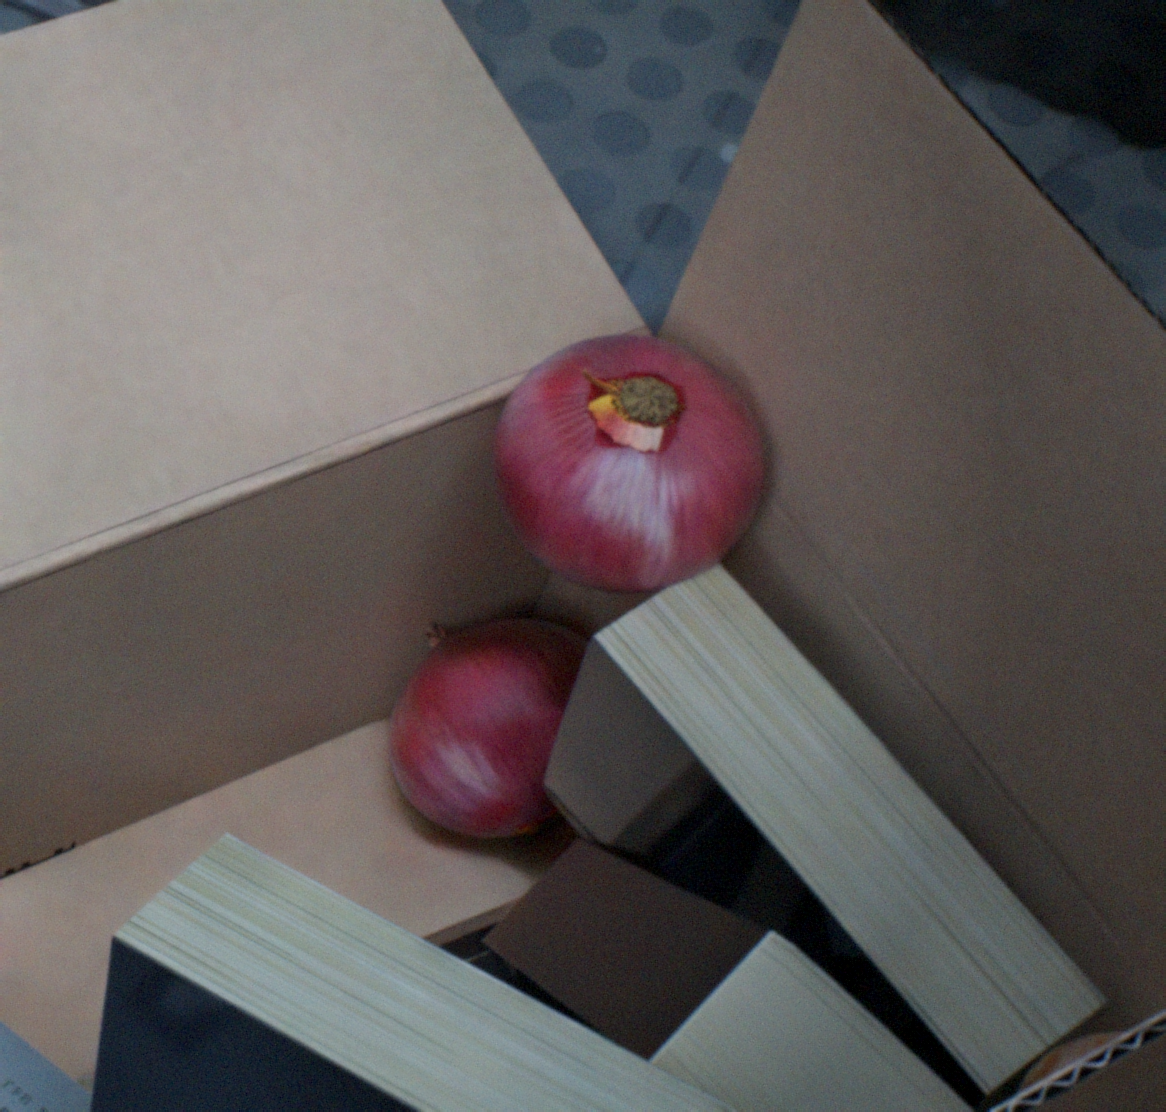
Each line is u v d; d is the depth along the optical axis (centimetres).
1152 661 77.5
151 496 86.7
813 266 84.9
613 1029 72.0
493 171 94.5
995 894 83.2
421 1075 67.6
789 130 83.8
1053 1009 81.4
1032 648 81.7
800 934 85.3
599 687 88.7
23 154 91.0
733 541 87.8
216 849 73.1
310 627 96.8
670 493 85.9
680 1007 69.6
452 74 95.9
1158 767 78.6
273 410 88.9
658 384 87.0
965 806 86.7
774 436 89.2
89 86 92.6
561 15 125.3
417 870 102.2
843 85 81.0
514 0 125.7
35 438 86.8
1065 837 83.0
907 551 85.3
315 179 92.9
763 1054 68.7
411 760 99.3
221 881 72.2
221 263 90.8
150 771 99.3
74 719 93.4
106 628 89.7
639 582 87.6
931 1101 69.1
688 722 86.0
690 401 86.8
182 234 90.9
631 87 123.2
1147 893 80.6
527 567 101.8
